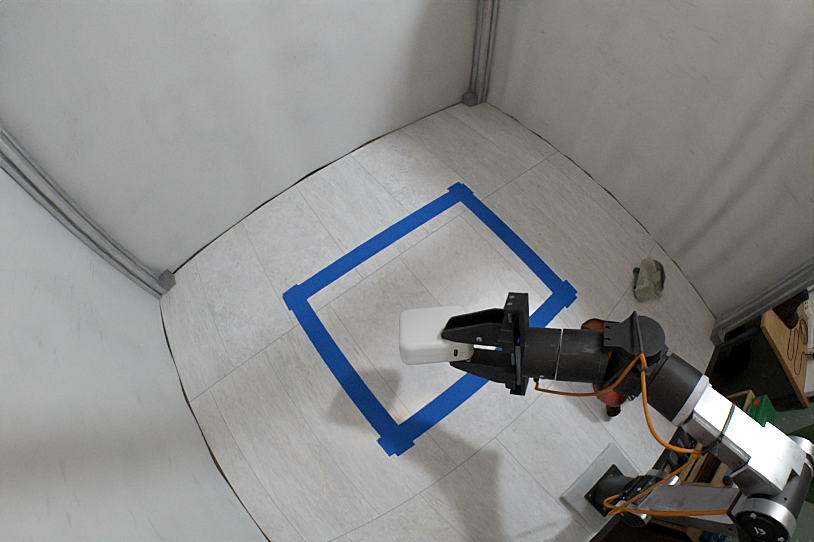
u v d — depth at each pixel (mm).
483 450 473
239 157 597
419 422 504
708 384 171
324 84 601
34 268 188
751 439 101
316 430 495
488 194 739
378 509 420
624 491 313
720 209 428
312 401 522
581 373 263
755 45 160
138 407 327
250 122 548
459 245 672
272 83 518
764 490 65
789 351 472
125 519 142
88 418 194
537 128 844
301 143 698
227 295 626
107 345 324
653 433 177
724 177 384
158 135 402
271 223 716
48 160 215
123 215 441
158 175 461
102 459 177
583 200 732
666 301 586
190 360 548
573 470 433
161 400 412
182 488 293
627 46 418
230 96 467
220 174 588
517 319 303
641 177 616
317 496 429
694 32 257
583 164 775
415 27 602
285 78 529
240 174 633
